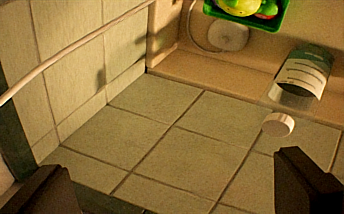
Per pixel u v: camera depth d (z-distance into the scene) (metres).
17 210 0.084
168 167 0.486
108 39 0.488
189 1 0.610
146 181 0.465
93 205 0.426
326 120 0.562
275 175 0.118
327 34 0.548
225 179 0.474
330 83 0.611
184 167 0.487
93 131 0.529
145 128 0.541
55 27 0.378
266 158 0.506
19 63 0.355
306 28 0.557
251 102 0.601
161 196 0.448
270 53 0.621
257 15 0.524
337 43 0.552
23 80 0.220
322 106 0.587
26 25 0.337
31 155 0.442
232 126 0.554
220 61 0.671
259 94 0.601
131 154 0.500
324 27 0.542
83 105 0.512
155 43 0.598
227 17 0.555
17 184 0.454
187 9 0.624
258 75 0.644
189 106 0.587
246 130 0.549
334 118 0.565
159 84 0.625
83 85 0.487
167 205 0.438
